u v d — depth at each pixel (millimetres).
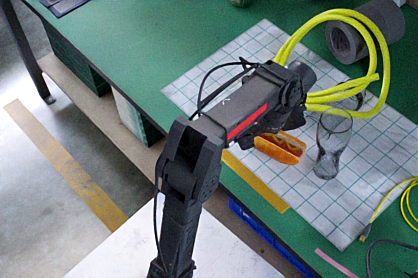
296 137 1289
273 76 1003
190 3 1563
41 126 2381
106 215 2126
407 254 1118
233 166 1253
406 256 1115
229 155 1270
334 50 1413
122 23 1530
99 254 1229
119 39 1496
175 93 1380
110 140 2325
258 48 1453
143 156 2054
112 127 2136
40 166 2267
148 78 1413
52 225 2113
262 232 1827
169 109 1353
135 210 2133
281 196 1203
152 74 1420
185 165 892
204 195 899
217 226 1255
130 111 1978
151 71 1426
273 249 1825
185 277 1061
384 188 1204
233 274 1189
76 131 2359
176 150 884
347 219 1166
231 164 1256
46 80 2529
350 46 1342
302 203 1192
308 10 1526
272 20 1511
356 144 1270
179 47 1469
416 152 1251
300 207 1187
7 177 2244
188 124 872
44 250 2056
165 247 1009
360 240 1130
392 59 1412
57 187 2207
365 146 1266
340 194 1200
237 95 947
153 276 1095
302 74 1082
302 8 1532
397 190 1199
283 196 1203
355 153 1257
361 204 1184
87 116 2192
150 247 1233
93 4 1579
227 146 908
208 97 933
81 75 2229
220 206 1923
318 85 1374
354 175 1225
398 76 1380
